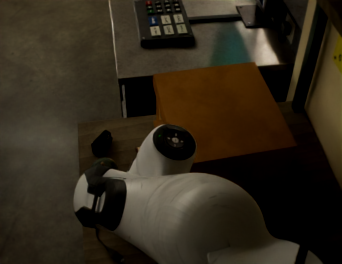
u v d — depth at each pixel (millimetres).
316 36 1221
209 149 1042
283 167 1103
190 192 404
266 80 1577
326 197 1224
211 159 1023
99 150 1306
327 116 1295
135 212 509
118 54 1544
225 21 1678
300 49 1432
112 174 709
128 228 519
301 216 1185
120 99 2586
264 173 1104
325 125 1315
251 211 397
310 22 1328
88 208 632
